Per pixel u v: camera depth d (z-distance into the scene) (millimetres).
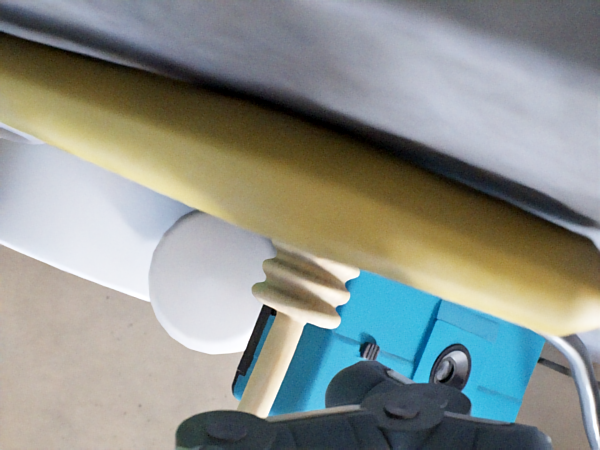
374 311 321
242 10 85
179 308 435
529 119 82
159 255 441
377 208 118
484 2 69
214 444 152
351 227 120
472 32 70
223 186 124
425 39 72
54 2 116
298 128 123
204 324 432
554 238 115
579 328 118
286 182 121
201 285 431
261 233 130
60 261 467
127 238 473
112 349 674
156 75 133
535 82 70
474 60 72
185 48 114
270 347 228
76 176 466
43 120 134
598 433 324
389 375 197
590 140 79
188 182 126
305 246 126
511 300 116
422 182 119
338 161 121
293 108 126
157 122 126
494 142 97
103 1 104
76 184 466
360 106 107
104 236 469
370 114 109
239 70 115
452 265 117
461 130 98
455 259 117
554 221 120
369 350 321
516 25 68
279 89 117
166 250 440
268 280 228
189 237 437
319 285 221
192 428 156
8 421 692
